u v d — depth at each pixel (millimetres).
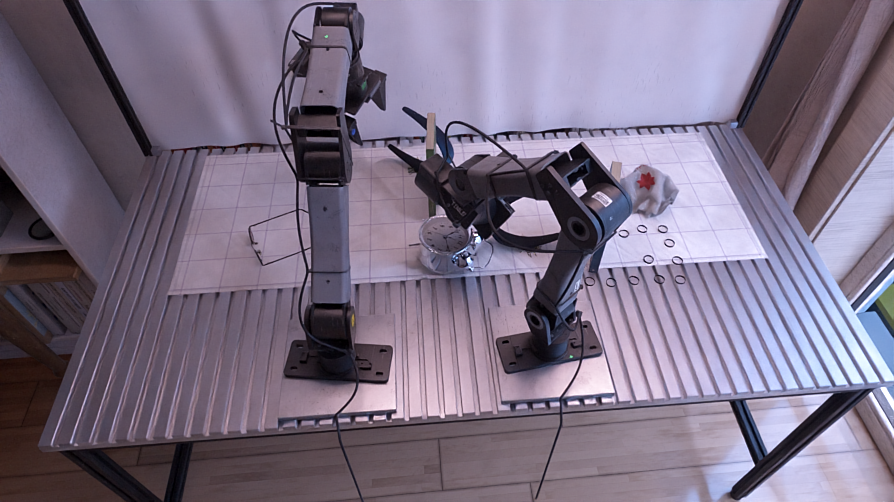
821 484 1674
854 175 1480
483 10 1260
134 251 1260
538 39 1328
